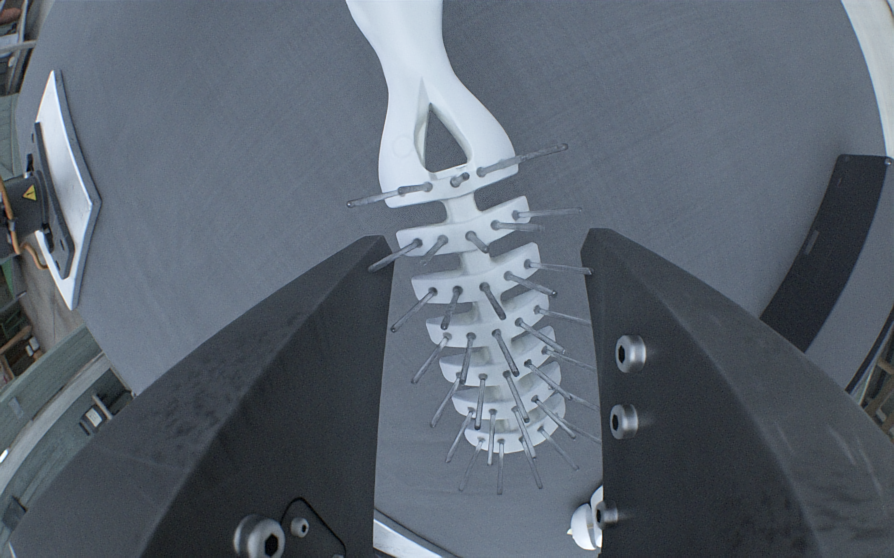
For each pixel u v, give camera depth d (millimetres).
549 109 133
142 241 179
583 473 249
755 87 106
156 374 249
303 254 176
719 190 138
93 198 155
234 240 174
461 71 128
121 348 242
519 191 152
